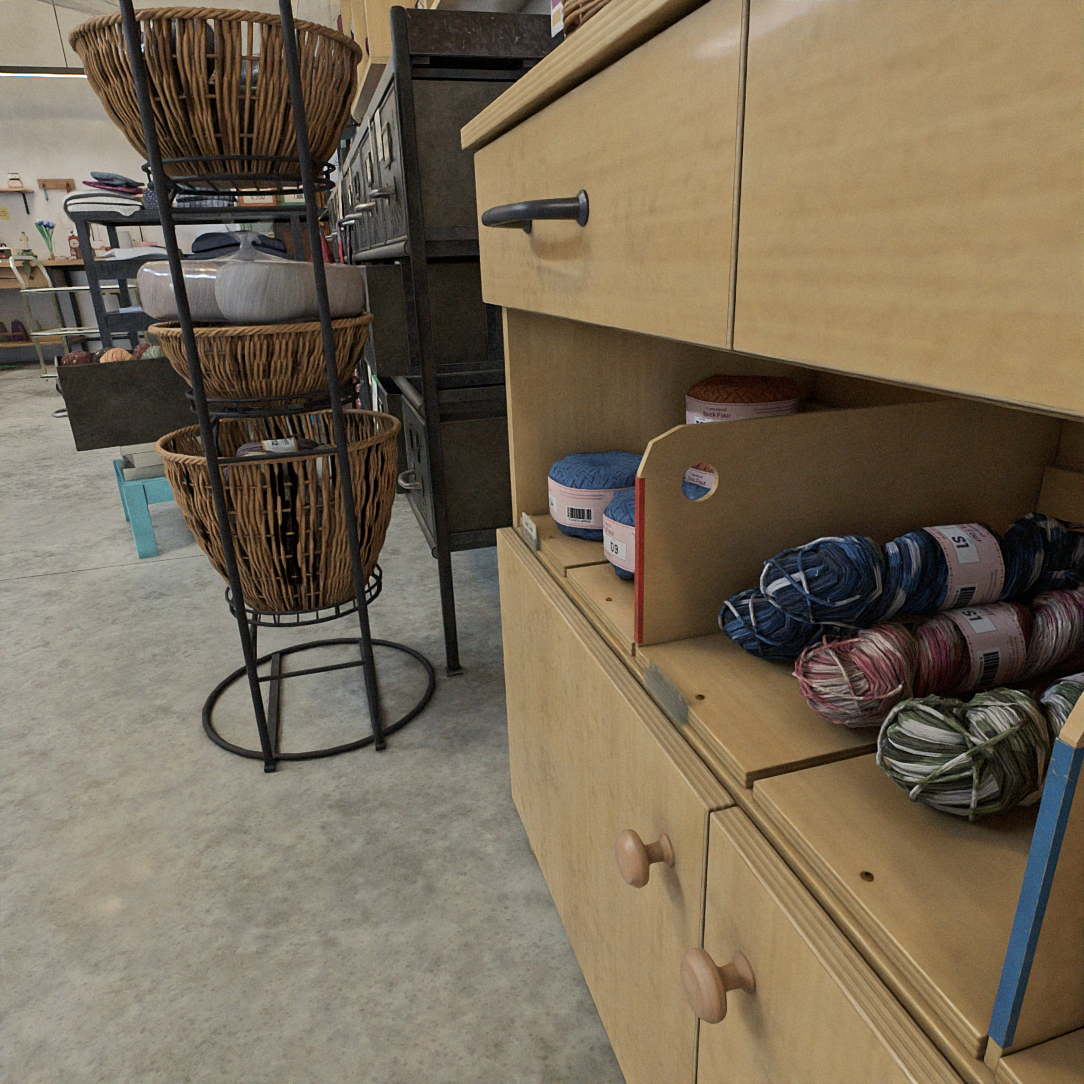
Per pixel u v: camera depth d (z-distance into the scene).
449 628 1.427
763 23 0.280
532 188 0.571
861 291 0.249
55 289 4.799
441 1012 0.805
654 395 0.851
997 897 0.334
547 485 0.849
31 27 6.465
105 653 1.595
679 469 0.523
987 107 0.196
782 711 0.474
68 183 6.842
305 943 0.893
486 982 0.837
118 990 0.843
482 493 1.394
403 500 2.548
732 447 0.529
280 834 1.067
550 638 0.694
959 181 0.207
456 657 1.451
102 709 1.390
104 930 0.921
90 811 1.127
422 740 1.265
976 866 0.351
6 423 4.159
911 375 0.233
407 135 1.144
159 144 1.005
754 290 0.308
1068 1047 0.271
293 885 0.978
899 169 0.227
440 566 1.384
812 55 0.257
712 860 0.419
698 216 0.343
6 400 4.941
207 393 1.133
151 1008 0.821
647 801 0.506
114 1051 0.777
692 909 0.455
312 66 0.984
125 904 0.958
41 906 0.960
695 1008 0.386
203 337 1.048
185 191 1.170
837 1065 0.324
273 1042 0.781
